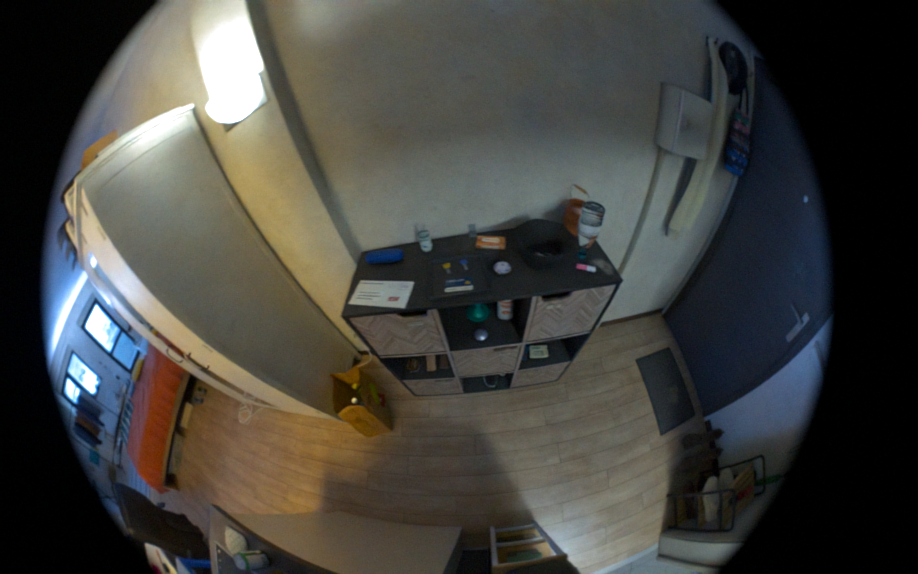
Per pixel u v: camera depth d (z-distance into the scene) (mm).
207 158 528
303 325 1139
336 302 1133
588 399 1187
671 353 1152
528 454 1073
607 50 344
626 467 819
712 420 649
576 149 631
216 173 589
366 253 952
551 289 650
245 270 781
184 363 889
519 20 341
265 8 219
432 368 1184
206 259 582
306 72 440
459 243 874
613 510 671
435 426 1302
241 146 514
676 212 682
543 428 1153
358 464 1184
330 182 739
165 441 928
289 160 588
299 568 248
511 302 883
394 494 1035
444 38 406
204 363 753
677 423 831
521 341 892
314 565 277
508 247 808
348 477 1125
